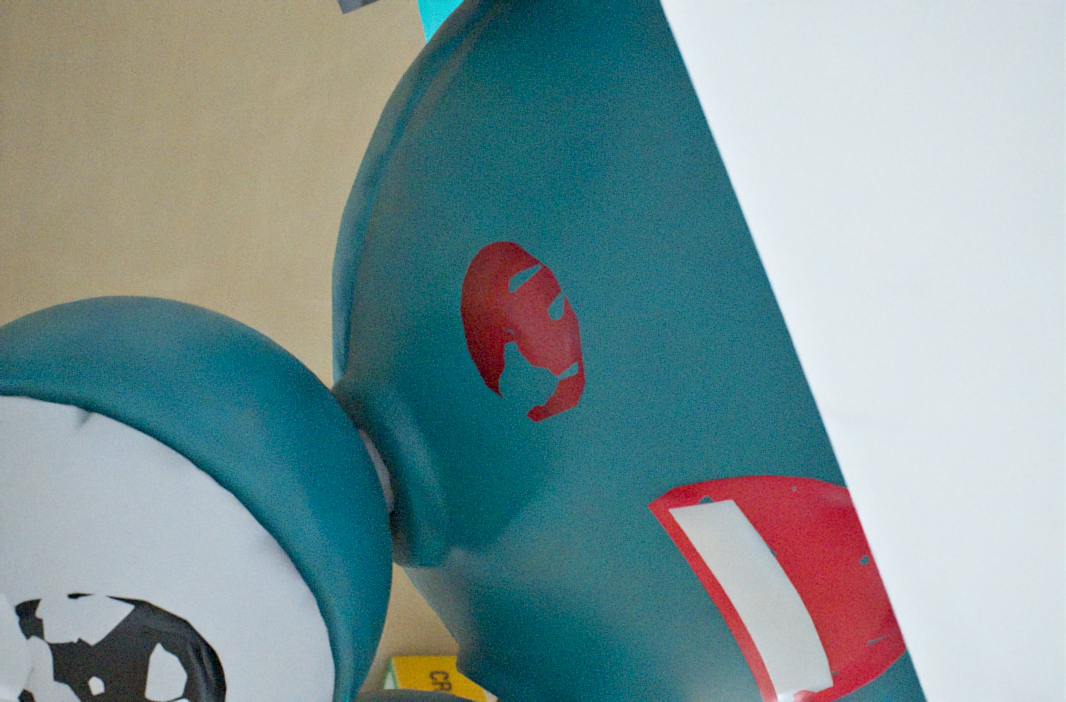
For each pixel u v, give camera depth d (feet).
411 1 1.068
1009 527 0.168
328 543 0.273
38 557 0.255
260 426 0.271
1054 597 0.166
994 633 0.177
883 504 0.188
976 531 0.173
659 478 0.278
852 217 0.167
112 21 1.027
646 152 0.279
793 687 0.293
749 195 0.186
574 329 0.280
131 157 1.089
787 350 0.270
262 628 0.265
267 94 1.085
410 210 0.306
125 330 0.276
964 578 0.178
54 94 1.048
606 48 0.290
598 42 0.291
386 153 0.320
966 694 0.189
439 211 0.300
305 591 0.270
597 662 0.303
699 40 0.180
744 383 0.272
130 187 1.102
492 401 0.290
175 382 0.268
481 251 0.291
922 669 0.198
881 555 0.195
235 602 0.262
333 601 0.274
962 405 0.166
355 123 1.113
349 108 1.105
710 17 0.175
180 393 0.267
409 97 0.323
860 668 0.290
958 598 0.180
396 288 0.307
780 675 0.291
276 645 0.267
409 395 0.304
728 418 0.273
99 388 0.264
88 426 0.262
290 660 0.270
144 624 0.256
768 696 0.295
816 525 0.275
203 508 0.261
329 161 1.126
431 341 0.298
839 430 0.191
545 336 0.283
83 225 1.111
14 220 1.095
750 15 0.167
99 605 0.254
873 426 0.182
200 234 1.137
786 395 0.271
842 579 0.279
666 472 0.278
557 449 0.284
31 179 1.080
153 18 1.033
